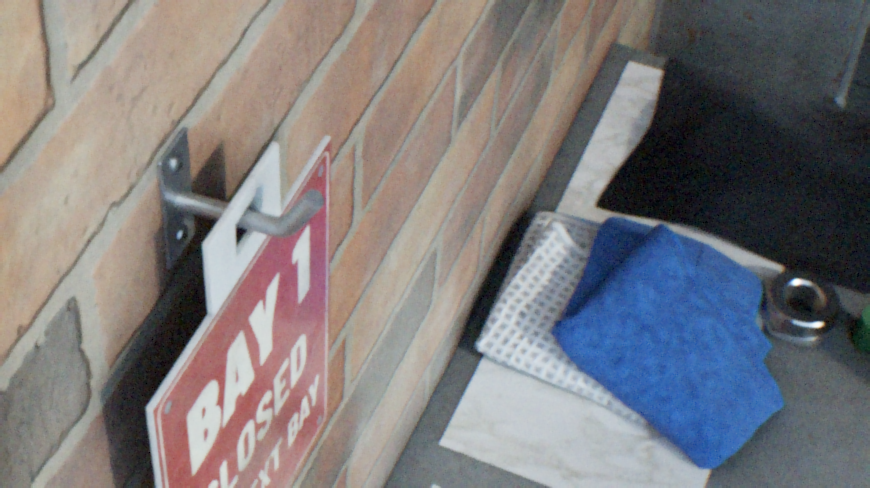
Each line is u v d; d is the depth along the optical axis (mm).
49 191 526
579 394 1220
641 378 1159
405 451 1204
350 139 813
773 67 1651
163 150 600
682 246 1202
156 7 553
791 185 1289
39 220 527
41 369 567
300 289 705
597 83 1450
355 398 1009
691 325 1174
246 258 627
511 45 1087
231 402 669
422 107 923
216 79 624
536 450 1190
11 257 517
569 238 1268
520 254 1284
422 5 854
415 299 1071
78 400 606
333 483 1033
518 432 1202
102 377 620
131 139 571
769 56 1644
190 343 607
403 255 999
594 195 1356
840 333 1233
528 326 1222
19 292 531
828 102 1643
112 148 559
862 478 1142
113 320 611
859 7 1544
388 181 908
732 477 1156
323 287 736
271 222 603
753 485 1149
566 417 1207
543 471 1177
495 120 1118
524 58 1140
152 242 620
